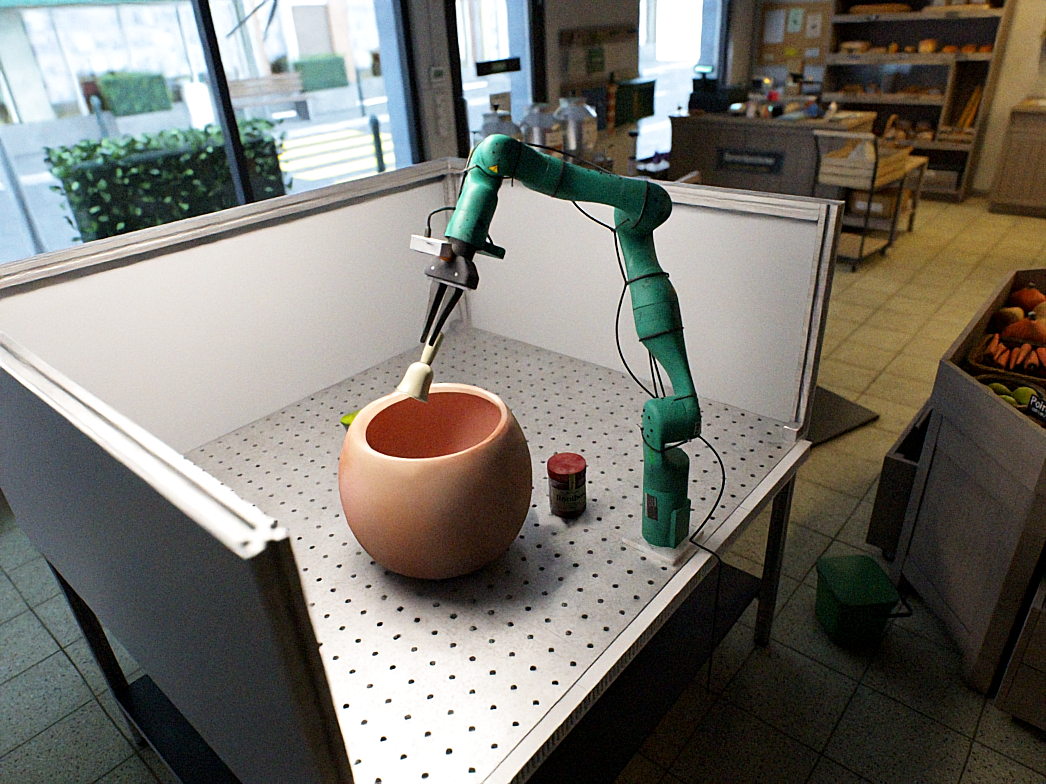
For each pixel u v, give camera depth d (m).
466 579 1.464
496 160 1.268
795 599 2.425
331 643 1.332
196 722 1.150
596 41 5.698
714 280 1.908
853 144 5.722
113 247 1.639
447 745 1.133
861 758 1.911
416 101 4.666
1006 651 2.192
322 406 2.155
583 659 1.269
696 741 1.979
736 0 7.211
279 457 1.913
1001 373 2.104
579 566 1.481
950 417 2.041
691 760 1.930
